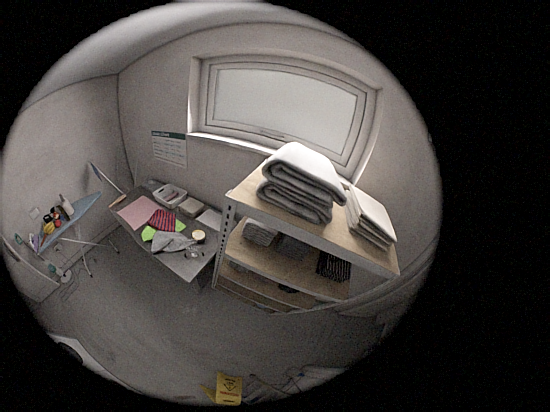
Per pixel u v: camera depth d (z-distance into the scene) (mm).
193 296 1221
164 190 1172
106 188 1440
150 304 1059
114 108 980
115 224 1760
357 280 642
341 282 409
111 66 421
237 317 1046
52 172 662
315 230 291
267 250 597
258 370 420
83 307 685
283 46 204
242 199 365
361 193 340
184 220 971
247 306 1152
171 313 1023
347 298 335
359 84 168
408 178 175
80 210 912
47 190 653
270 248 606
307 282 455
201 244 829
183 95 633
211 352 679
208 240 857
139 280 1264
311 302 592
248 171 755
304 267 518
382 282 178
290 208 325
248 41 245
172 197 1107
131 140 1229
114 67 471
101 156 1188
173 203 1014
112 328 649
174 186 1159
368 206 287
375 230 222
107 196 1497
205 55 409
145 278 1301
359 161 422
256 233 589
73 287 832
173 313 1027
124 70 618
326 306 425
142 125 990
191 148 873
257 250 597
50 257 714
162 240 784
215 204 1083
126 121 1083
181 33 237
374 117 227
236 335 866
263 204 355
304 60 255
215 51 353
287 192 318
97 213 1426
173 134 873
